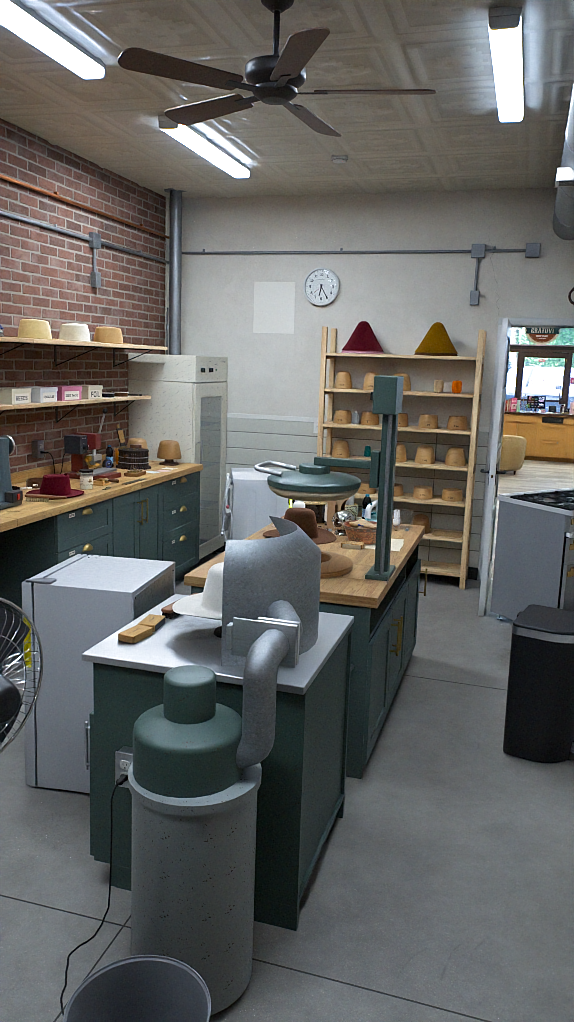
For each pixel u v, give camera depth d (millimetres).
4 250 4775
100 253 5811
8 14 3059
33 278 5065
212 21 3201
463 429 6147
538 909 2602
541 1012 2196
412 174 5610
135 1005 1810
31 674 3116
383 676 3660
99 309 5854
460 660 4740
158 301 6756
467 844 2932
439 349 6009
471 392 6313
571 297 5994
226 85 2923
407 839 2948
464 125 4435
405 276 6317
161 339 6874
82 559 3423
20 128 4834
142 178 6071
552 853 2900
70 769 3152
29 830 2929
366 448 6542
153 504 5535
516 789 3323
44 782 3186
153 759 2020
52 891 2607
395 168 5430
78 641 3050
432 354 6013
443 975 2310
